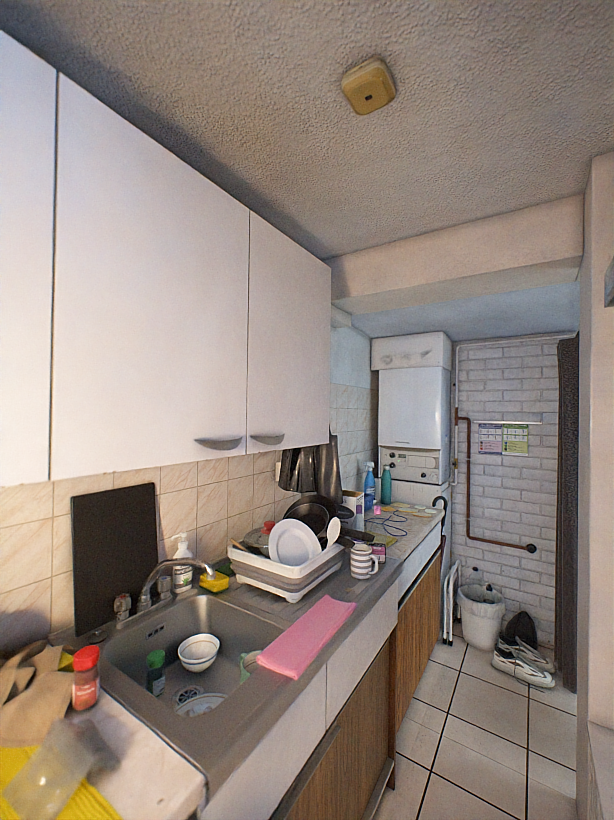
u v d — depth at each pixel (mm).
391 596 1347
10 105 567
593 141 1037
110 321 703
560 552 2024
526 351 2351
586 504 1160
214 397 933
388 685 1407
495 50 783
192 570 1166
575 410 1909
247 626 1023
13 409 573
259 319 1083
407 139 1040
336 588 1184
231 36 761
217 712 685
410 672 1695
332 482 1523
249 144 1069
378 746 1320
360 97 858
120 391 721
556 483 2252
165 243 806
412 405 2412
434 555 2148
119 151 716
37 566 867
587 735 1098
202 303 897
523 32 744
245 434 1034
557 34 747
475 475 2509
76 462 652
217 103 928
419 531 1797
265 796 716
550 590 2259
